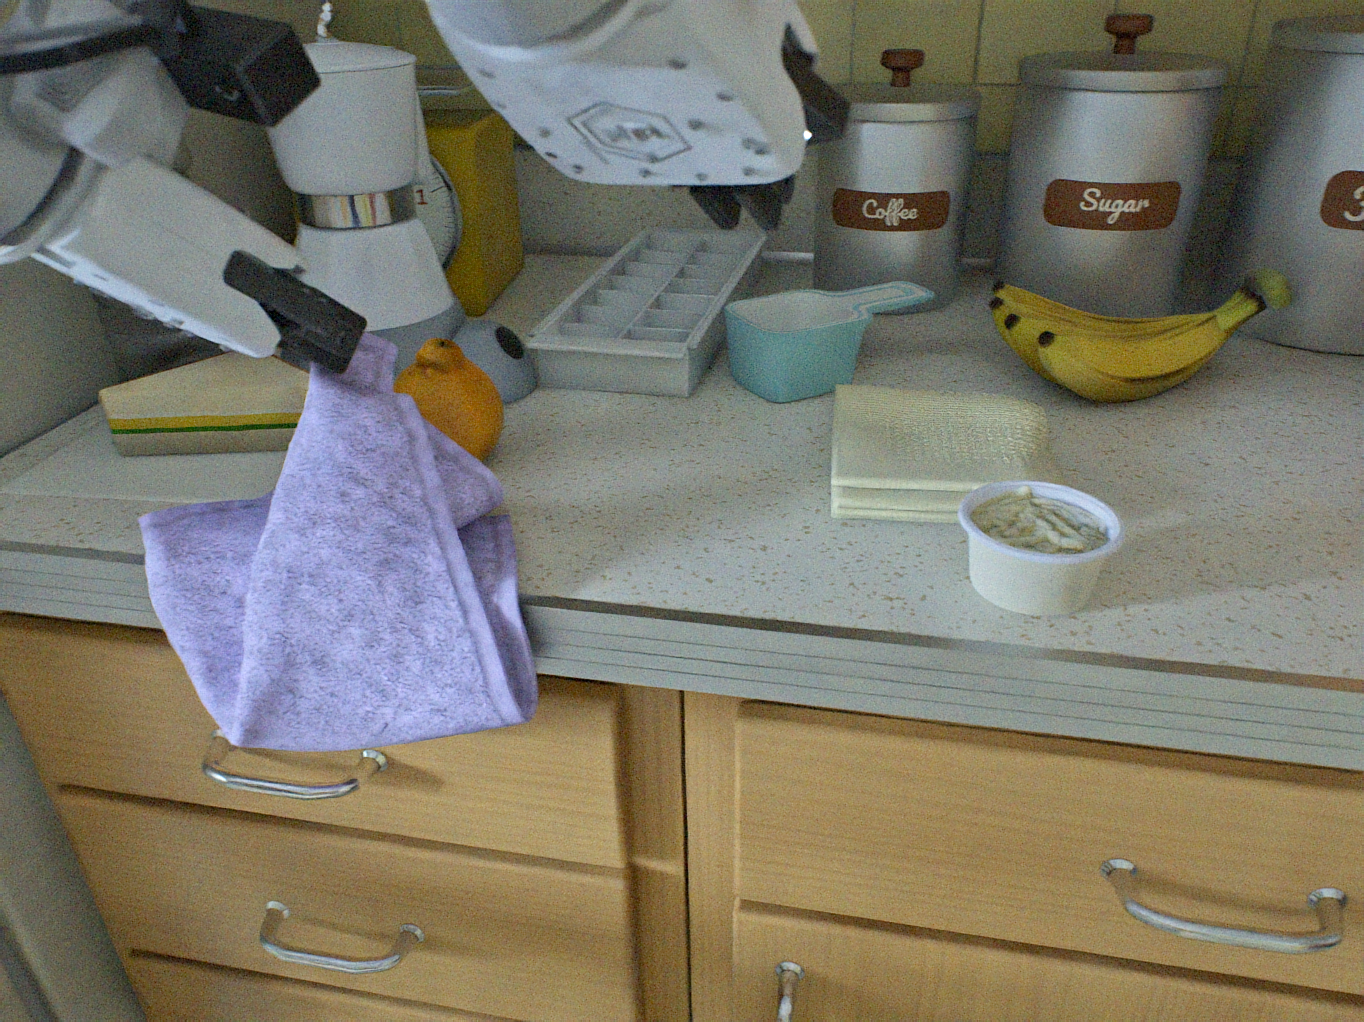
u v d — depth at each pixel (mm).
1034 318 697
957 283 875
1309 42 698
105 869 693
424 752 573
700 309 804
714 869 600
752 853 559
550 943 634
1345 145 697
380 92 616
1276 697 429
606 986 643
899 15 897
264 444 639
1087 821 501
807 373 688
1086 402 687
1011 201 816
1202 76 718
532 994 663
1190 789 479
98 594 542
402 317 673
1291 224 739
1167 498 569
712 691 490
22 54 289
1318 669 435
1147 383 666
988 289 910
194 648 489
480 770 571
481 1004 680
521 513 568
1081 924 535
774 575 507
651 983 665
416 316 679
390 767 585
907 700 468
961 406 617
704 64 290
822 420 669
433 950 662
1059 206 774
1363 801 463
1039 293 812
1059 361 643
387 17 987
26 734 671
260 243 405
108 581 536
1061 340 640
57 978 740
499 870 610
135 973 751
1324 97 698
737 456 625
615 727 537
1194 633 459
